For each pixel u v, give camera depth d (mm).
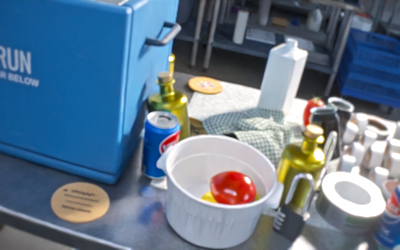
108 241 612
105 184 729
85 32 592
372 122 1134
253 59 4106
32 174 716
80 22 586
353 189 776
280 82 997
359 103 3569
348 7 2965
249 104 1108
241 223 605
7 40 625
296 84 1047
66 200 668
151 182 750
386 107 3602
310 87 3698
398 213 643
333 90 3734
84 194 690
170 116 740
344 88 3384
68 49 611
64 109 665
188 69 3592
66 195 679
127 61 631
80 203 669
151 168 739
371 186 764
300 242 675
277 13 6196
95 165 707
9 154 742
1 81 665
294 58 960
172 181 600
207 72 3601
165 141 709
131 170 778
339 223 705
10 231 1365
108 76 619
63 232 617
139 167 791
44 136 701
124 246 609
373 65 3249
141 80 735
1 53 639
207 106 1057
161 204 708
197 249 628
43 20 596
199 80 1178
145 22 667
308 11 6422
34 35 611
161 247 620
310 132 664
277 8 6503
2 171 706
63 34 601
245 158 721
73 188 698
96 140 681
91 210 659
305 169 665
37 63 634
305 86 3699
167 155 652
